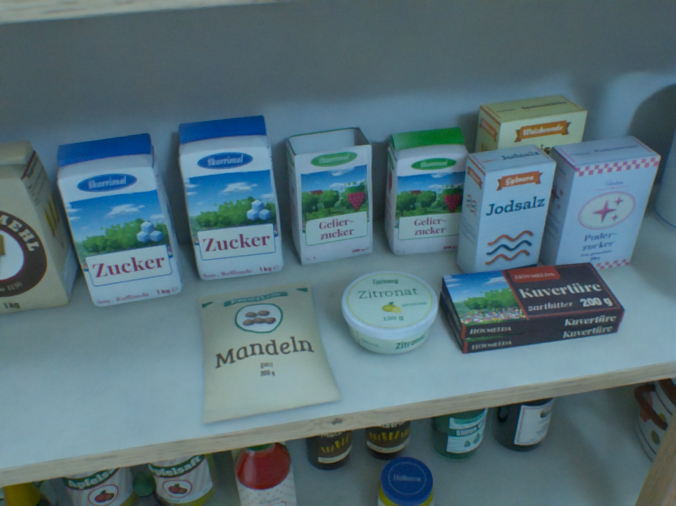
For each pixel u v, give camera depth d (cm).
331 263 70.2
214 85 65.0
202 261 66.4
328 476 89.0
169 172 69.6
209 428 52.4
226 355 56.2
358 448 92.6
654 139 78.2
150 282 64.5
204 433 52.0
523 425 87.7
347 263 70.1
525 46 68.4
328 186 65.0
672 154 71.0
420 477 77.9
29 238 60.2
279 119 68.3
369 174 65.6
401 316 57.4
